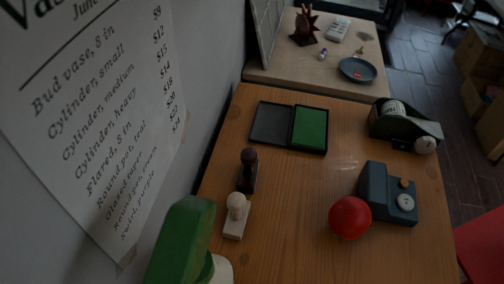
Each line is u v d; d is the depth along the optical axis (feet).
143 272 1.108
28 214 0.491
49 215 0.552
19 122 0.438
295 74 2.485
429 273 1.324
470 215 4.862
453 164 5.622
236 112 1.965
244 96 2.071
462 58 7.830
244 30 2.261
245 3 2.095
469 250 1.751
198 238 0.583
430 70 7.794
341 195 1.600
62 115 0.547
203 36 1.340
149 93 0.922
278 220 1.490
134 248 1.000
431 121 1.868
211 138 1.878
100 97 0.667
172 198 1.334
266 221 1.483
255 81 2.532
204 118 1.634
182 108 1.251
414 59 8.089
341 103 2.083
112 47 0.671
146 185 1.022
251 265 1.335
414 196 1.526
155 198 1.123
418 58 8.151
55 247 0.579
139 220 1.004
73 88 0.564
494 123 5.621
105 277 0.815
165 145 1.138
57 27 0.479
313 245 1.411
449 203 5.019
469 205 5.009
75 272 0.661
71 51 0.533
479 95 6.566
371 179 1.467
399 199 1.476
